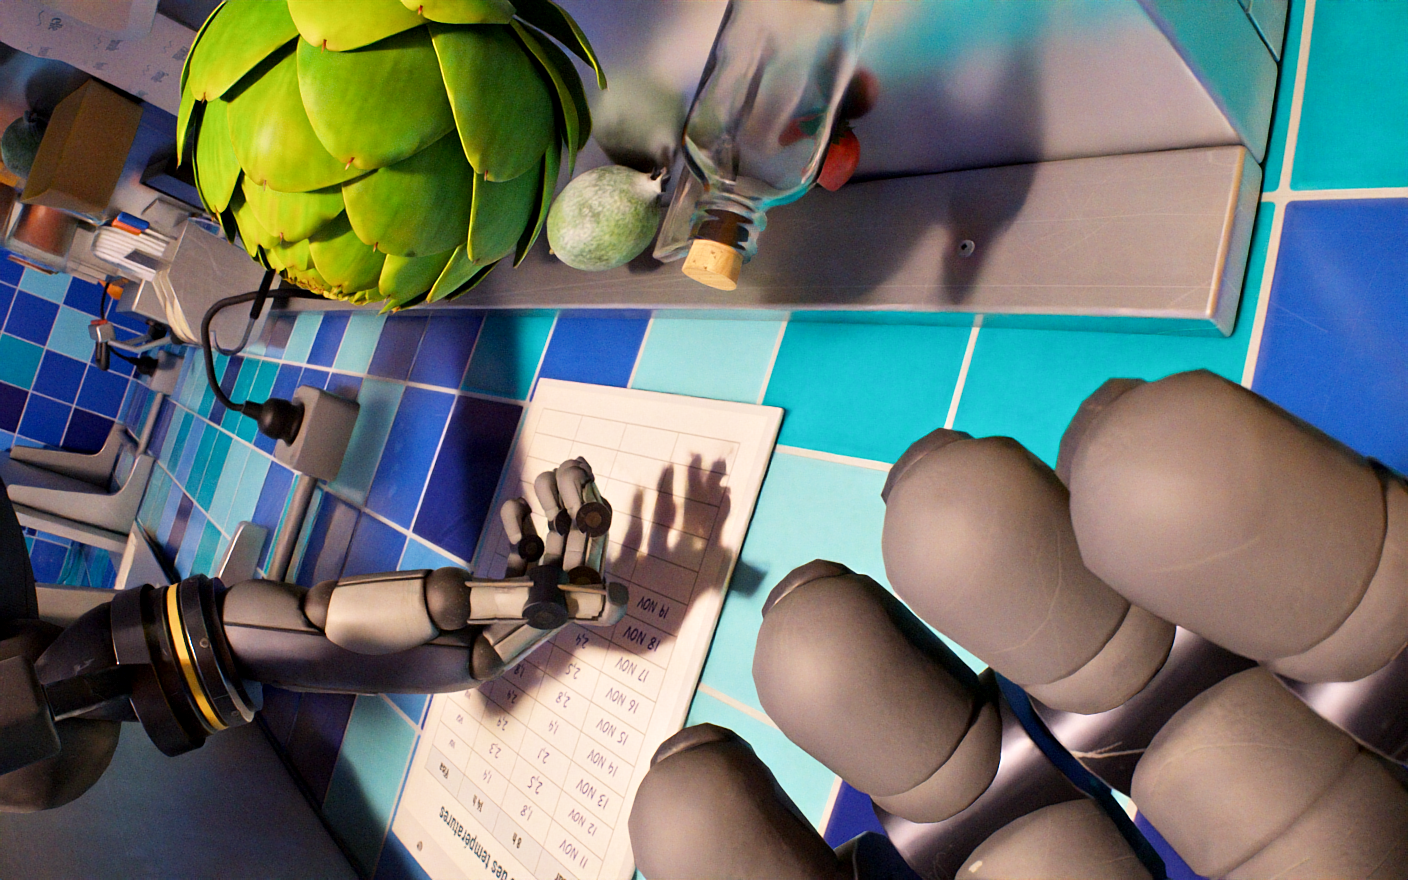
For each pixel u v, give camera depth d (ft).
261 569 3.108
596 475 1.704
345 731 2.223
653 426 1.620
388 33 0.683
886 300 1.233
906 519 0.200
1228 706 0.187
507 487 1.936
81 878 1.467
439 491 2.216
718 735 0.262
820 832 1.127
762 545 1.361
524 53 0.787
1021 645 0.195
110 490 6.688
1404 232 0.815
